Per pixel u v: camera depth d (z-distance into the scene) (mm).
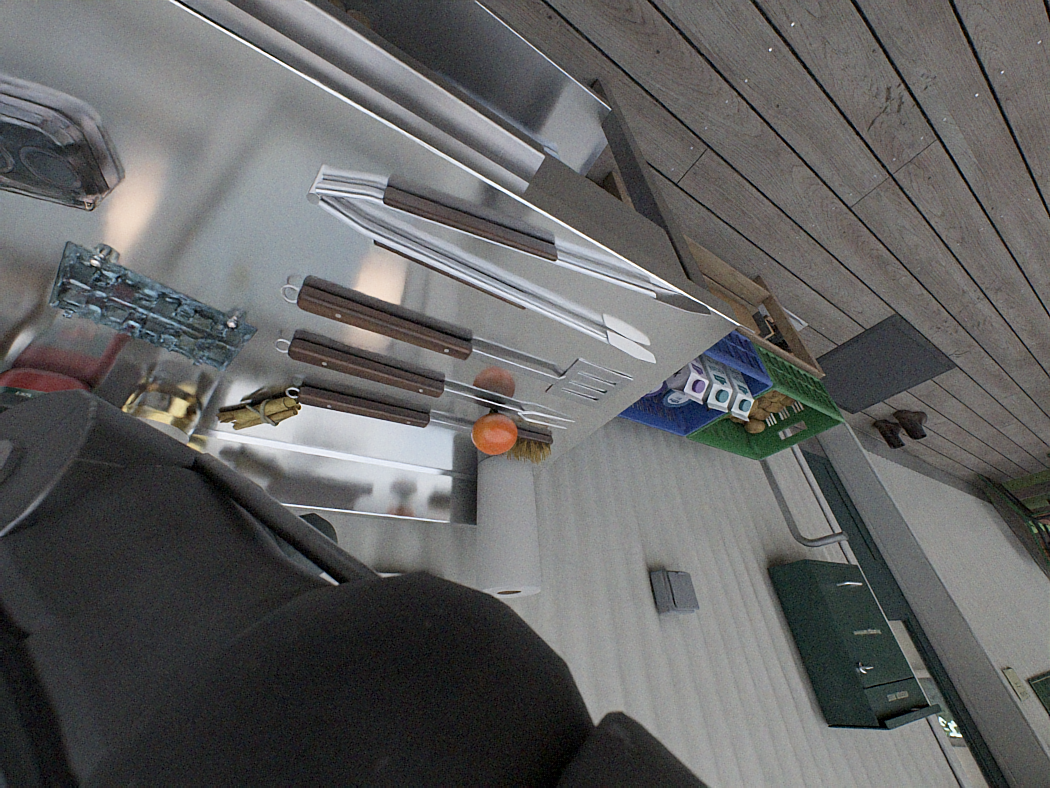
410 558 720
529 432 679
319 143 300
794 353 1364
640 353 505
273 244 364
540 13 892
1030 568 3444
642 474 1211
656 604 994
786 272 1562
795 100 1074
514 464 740
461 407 606
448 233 369
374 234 346
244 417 548
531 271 411
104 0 231
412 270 399
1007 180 1313
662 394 1142
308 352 460
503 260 397
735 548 1275
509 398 596
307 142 299
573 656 803
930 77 1053
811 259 1518
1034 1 941
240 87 269
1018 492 3915
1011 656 2091
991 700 1840
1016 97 1109
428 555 758
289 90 272
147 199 323
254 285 399
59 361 463
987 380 2359
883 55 1006
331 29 295
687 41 963
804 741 1004
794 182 1263
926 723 1338
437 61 778
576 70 982
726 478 1501
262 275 390
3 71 253
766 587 1251
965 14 951
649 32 934
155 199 324
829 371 2143
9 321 412
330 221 350
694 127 1109
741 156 1184
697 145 1148
